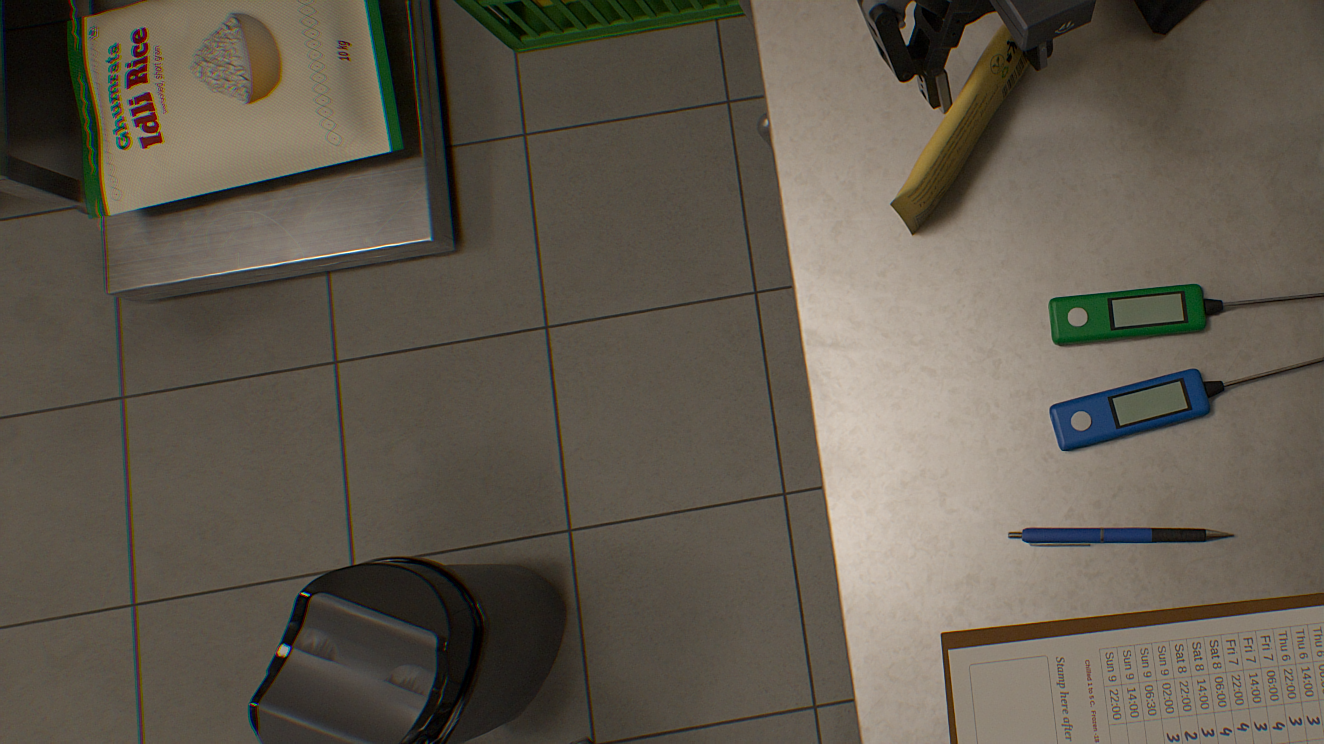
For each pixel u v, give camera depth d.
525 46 1.691
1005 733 0.709
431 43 1.679
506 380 1.635
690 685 1.569
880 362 0.749
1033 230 0.763
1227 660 0.716
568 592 1.589
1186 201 0.766
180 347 1.643
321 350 1.642
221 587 1.590
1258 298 0.755
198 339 1.645
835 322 0.753
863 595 0.726
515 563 1.595
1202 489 0.736
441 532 1.602
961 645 0.718
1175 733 0.709
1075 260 0.760
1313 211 0.765
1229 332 0.752
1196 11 0.787
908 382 0.747
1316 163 0.770
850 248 0.761
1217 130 0.773
